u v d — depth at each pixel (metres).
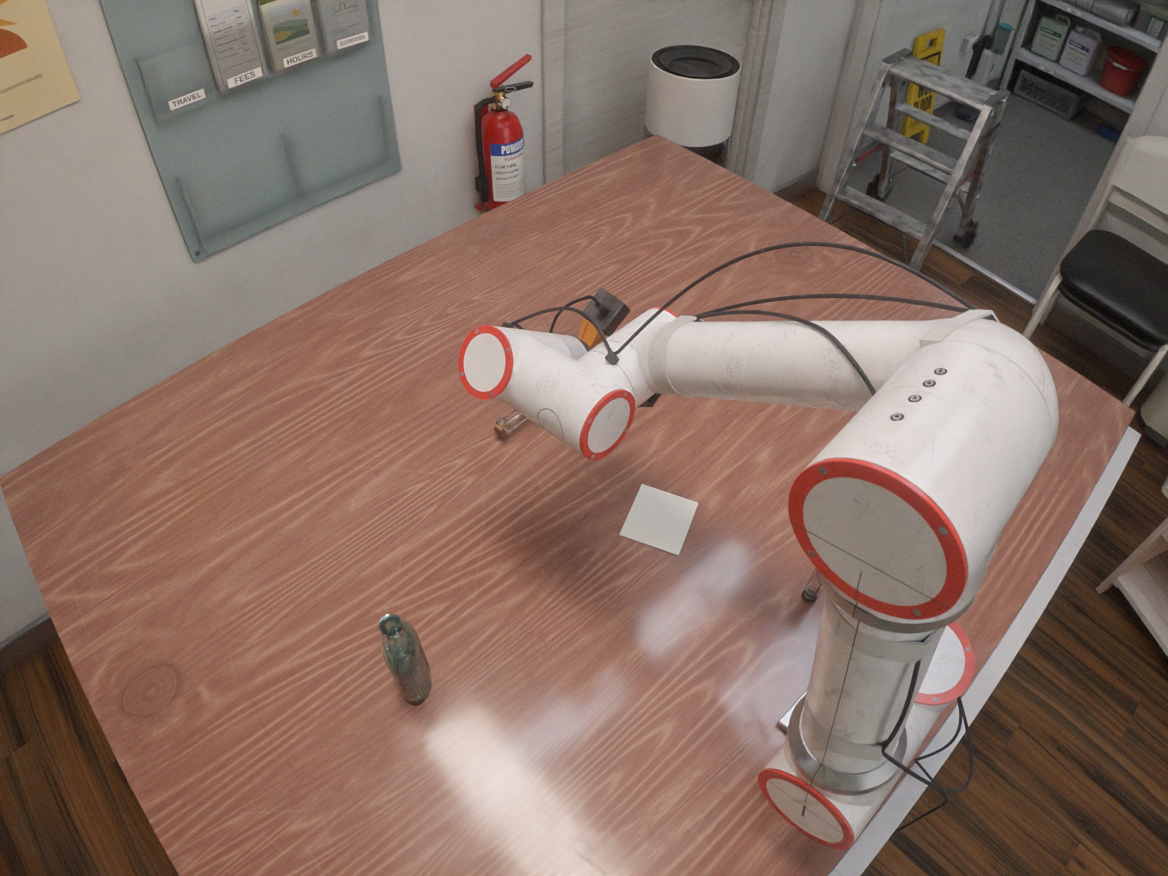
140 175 1.297
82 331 1.392
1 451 1.393
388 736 0.897
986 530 0.386
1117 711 1.694
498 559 1.068
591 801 0.853
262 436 1.205
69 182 1.204
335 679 0.942
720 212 1.653
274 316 1.727
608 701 0.936
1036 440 0.424
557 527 1.106
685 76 1.817
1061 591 1.931
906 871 1.473
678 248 1.559
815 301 1.459
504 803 0.849
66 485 1.126
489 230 1.587
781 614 1.019
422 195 1.821
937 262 2.906
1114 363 2.534
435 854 0.807
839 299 1.466
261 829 0.812
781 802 0.725
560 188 1.701
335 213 1.675
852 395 0.583
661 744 0.900
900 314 1.444
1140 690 1.728
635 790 0.863
